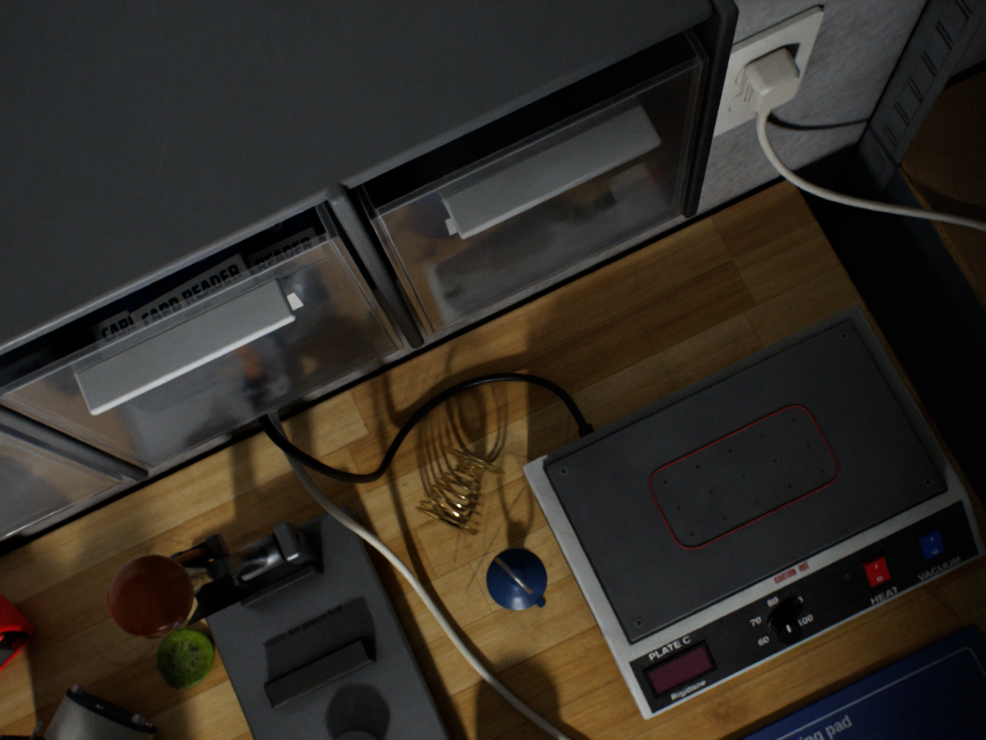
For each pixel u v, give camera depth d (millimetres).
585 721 918
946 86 987
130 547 977
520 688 928
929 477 870
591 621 934
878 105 955
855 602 889
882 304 1378
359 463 977
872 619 918
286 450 749
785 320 975
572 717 920
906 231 1003
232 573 733
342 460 979
